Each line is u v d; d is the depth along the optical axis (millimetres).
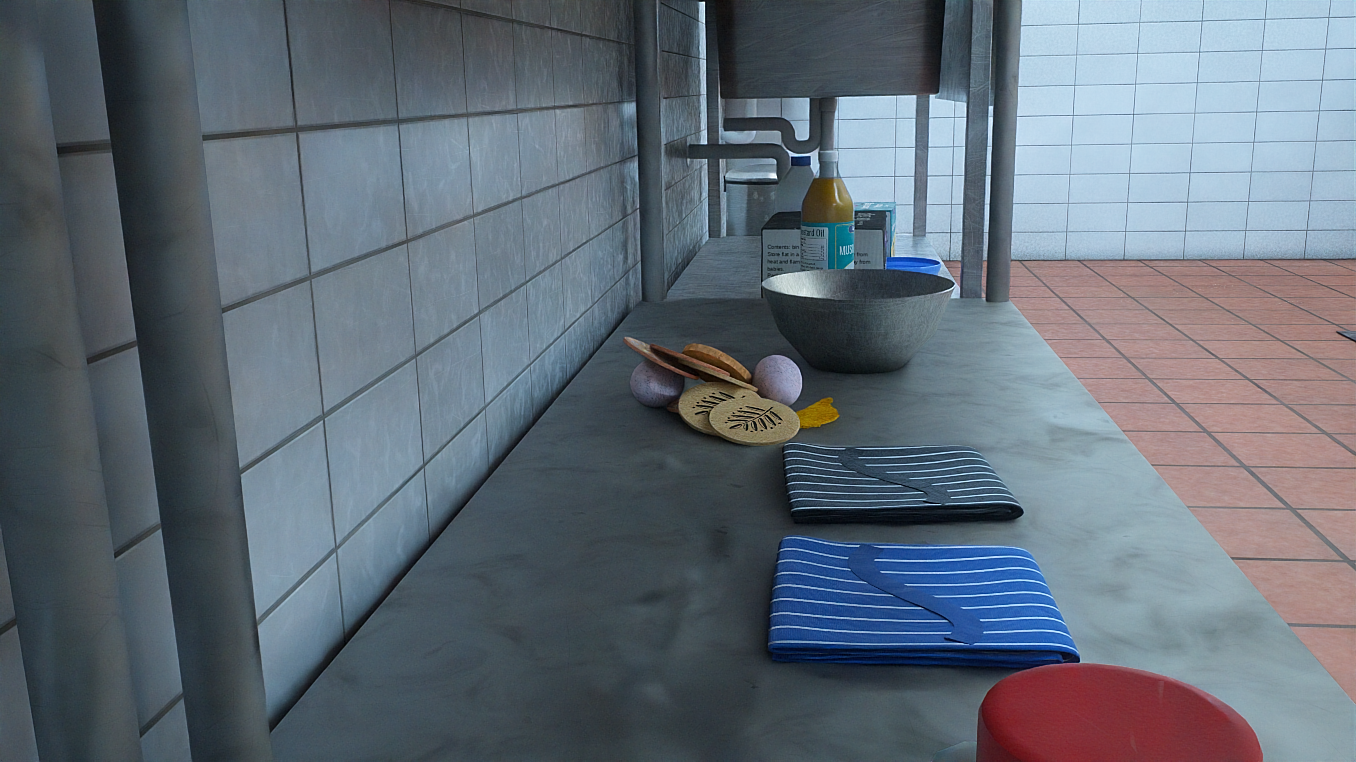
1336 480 1895
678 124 2913
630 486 1161
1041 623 816
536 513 1092
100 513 483
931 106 4186
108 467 599
